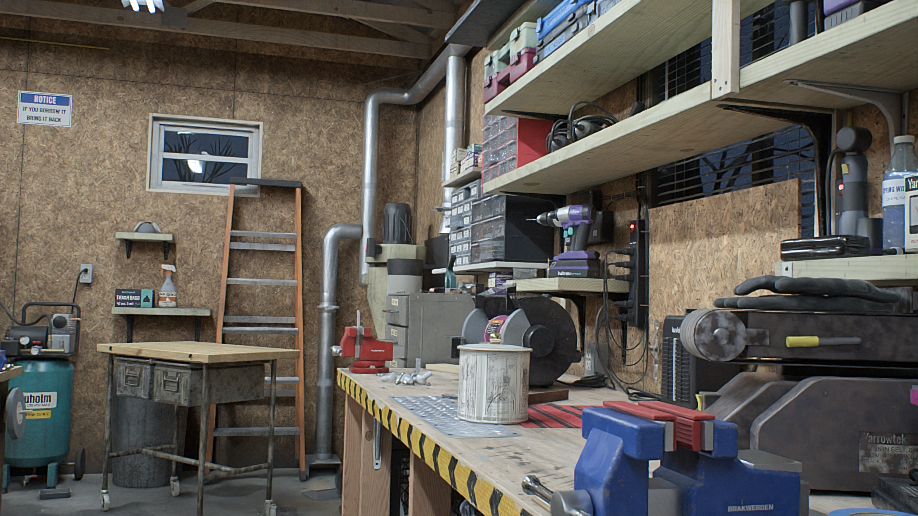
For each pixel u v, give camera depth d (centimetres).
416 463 176.1
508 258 301.7
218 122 519.9
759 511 71.5
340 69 539.0
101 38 499.9
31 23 489.6
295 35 501.3
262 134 523.4
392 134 546.5
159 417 457.3
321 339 510.1
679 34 203.9
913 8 109.6
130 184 500.5
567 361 230.0
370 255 465.5
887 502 96.3
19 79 486.4
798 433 109.8
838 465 109.2
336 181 534.8
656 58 224.1
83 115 495.1
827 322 115.6
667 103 168.8
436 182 497.1
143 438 454.1
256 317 512.1
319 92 534.5
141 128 503.7
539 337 224.6
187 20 484.4
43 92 489.6
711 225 202.9
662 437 67.1
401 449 258.5
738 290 121.4
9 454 437.1
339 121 537.2
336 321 530.5
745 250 188.8
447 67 429.8
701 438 68.6
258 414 514.6
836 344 113.5
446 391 222.6
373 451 244.7
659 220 228.2
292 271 524.4
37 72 489.3
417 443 159.2
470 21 278.8
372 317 487.0
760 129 177.4
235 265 515.0
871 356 114.8
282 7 439.7
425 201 524.7
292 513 410.4
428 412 178.8
